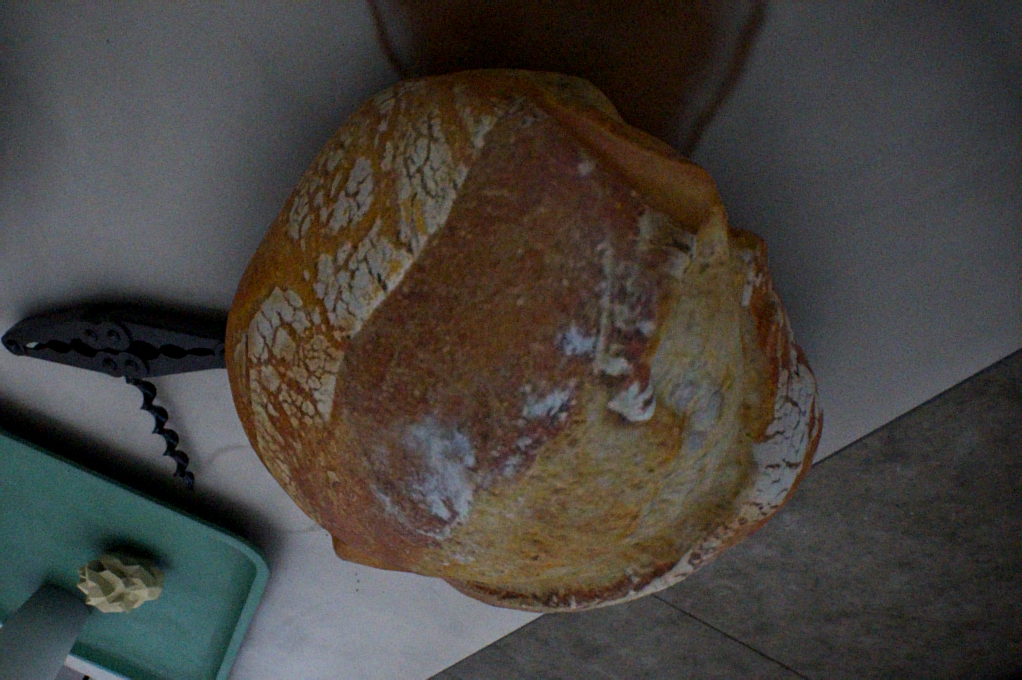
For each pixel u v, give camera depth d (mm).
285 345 161
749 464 148
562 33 157
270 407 174
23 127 226
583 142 122
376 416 147
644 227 120
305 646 476
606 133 122
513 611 353
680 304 130
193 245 240
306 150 200
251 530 378
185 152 213
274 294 164
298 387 161
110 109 210
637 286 120
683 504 150
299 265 156
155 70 196
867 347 189
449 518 152
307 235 154
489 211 125
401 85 149
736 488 150
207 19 181
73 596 538
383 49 172
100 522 425
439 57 169
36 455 350
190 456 342
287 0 171
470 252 127
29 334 286
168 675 610
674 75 156
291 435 170
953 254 165
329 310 148
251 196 217
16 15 198
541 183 121
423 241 131
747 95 155
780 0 141
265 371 171
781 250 177
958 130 147
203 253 241
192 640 530
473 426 135
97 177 231
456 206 127
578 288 122
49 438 374
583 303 122
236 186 216
